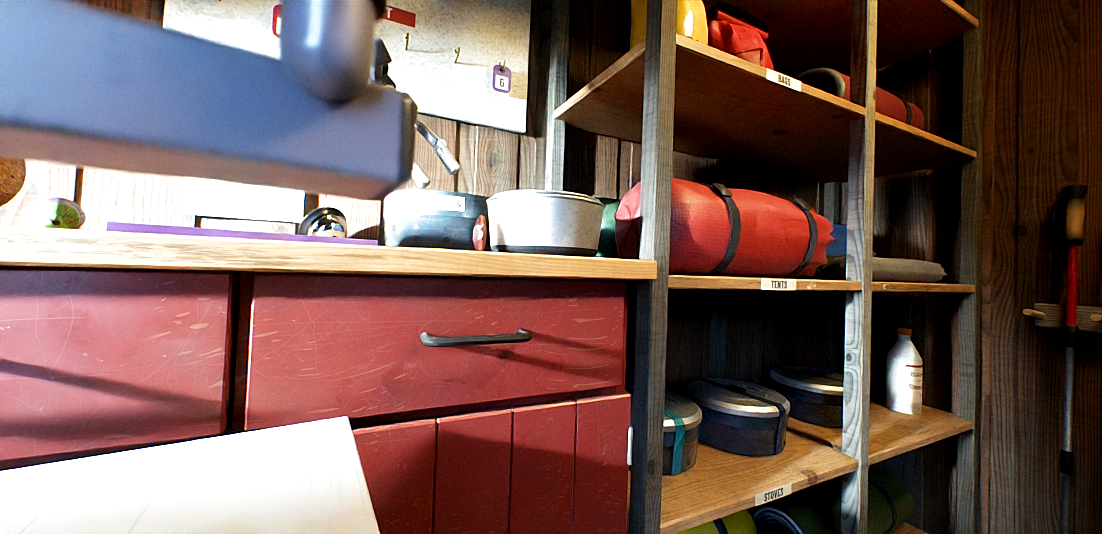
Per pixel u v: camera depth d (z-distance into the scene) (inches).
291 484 10.07
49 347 11.63
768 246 28.09
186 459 11.08
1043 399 39.48
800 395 40.25
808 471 30.13
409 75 31.45
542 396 19.54
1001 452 42.03
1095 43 37.75
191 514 8.77
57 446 11.70
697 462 30.86
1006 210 42.53
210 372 13.28
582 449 19.74
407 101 3.81
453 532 16.87
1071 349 36.65
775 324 53.00
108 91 2.71
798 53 50.12
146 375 12.57
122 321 12.33
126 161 3.31
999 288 42.73
